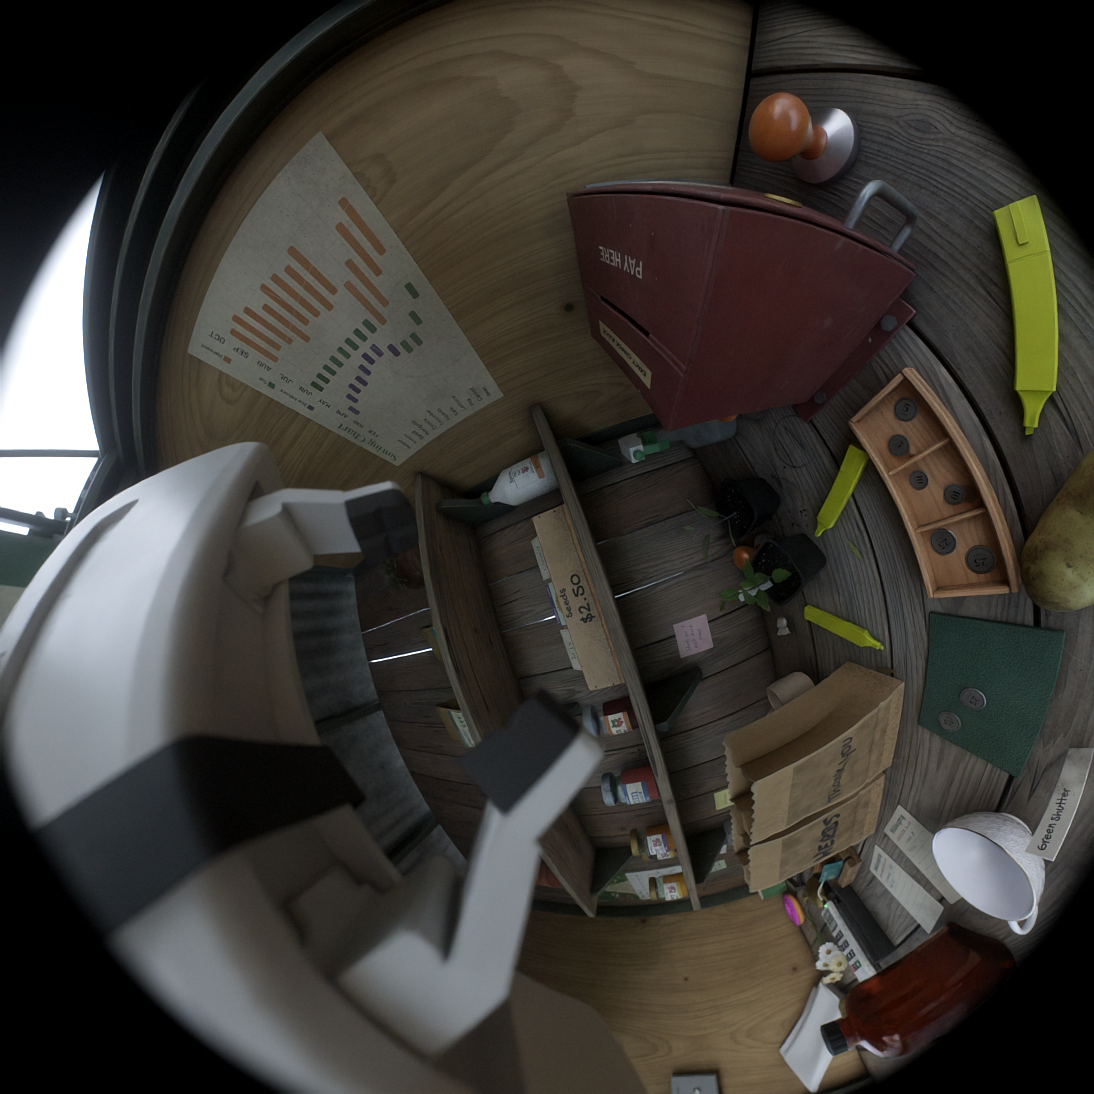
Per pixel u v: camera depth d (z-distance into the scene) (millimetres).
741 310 56
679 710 293
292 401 119
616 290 101
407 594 583
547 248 101
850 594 152
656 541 446
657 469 464
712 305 56
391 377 181
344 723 431
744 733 176
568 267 125
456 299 129
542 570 399
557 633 470
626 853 318
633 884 296
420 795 534
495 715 346
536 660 473
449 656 310
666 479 455
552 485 397
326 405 157
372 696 607
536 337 210
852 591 149
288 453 168
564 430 424
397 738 550
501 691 397
